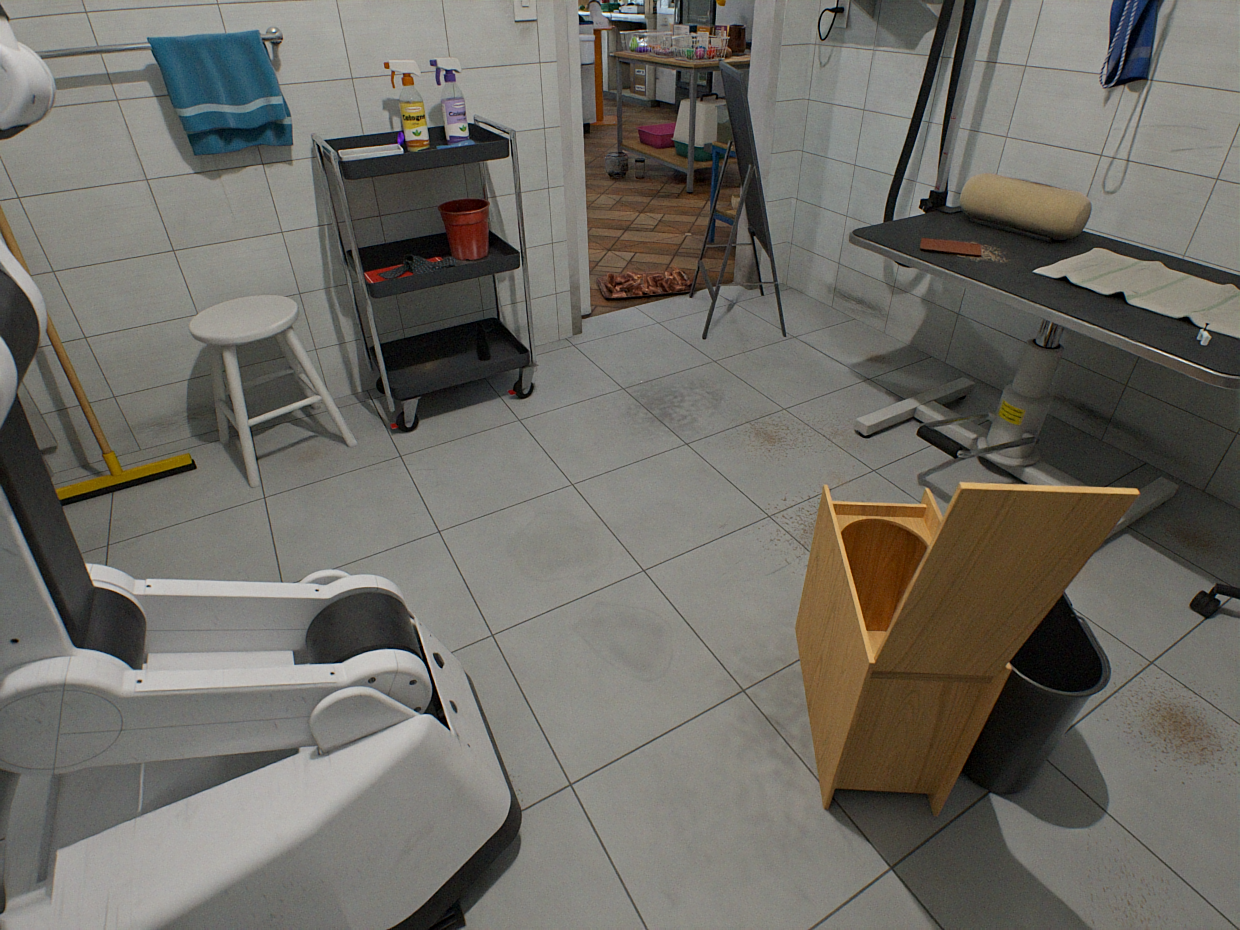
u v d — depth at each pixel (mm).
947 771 1131
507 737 1326
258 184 1974
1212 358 1267
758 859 1132
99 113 1717
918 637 913
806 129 2816
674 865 1127
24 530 660
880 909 1065
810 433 2182
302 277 2159
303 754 898
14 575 665
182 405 2163
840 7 2468
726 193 4554
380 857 908
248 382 2132
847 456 2075
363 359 2392
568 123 2356
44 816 883
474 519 1865
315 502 1935
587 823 1187
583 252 2785
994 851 1132
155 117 1779
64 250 1817
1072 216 1744
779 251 3123
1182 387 1877
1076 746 1283
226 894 779
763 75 2681
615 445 2145
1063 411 2203
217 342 1820
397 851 928
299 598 991
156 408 2128
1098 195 1925
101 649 765
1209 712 1332
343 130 2016
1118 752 1270
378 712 908
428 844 966
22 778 926
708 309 2991
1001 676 963
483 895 1093
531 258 2526
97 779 949
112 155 1772
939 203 2073
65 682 711
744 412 2291
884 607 1434
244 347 2173
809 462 2054
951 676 994
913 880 1099
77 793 932
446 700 1071
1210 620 1524
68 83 1658
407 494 1959
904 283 2613
